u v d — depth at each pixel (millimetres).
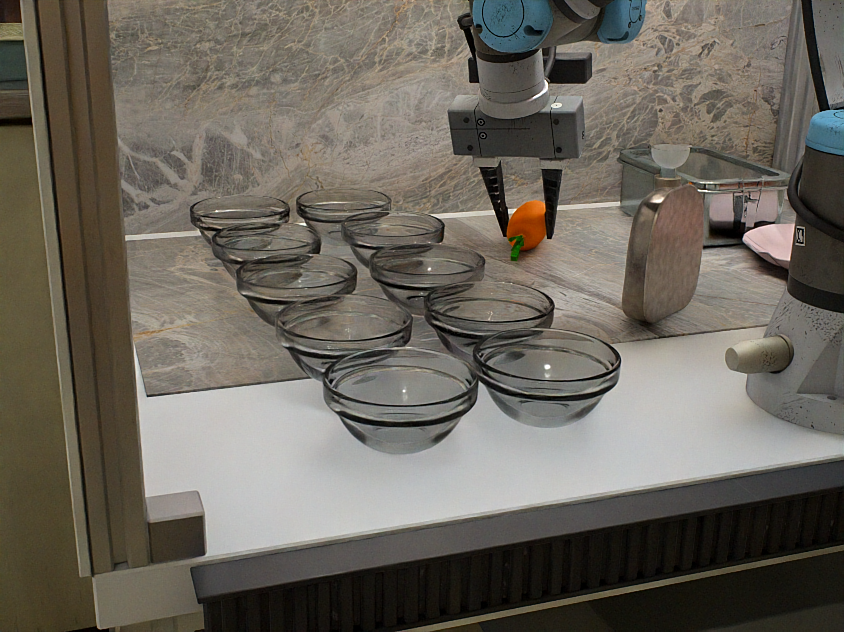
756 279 1052
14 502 1401
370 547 593
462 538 604
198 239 1153
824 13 807
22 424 1371
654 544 635
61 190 490
